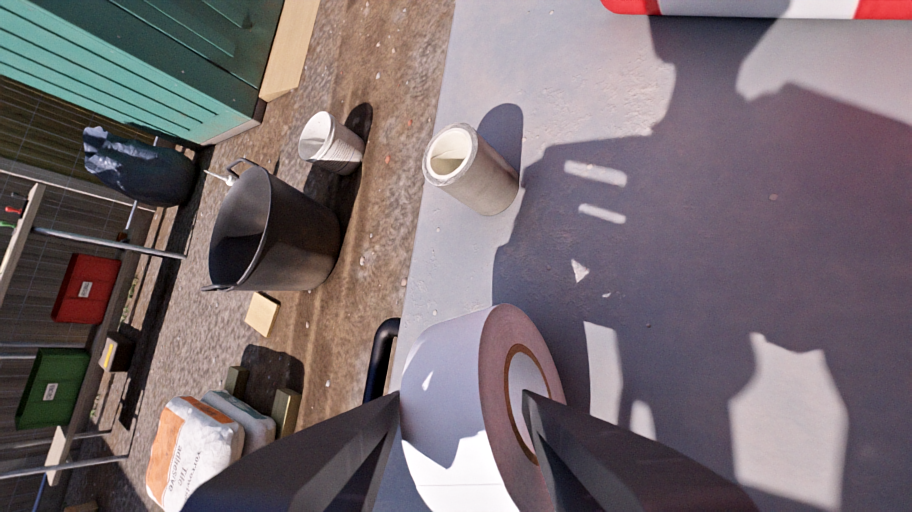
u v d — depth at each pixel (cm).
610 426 9.2
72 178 274.9
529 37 23.8
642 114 18.1
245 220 144.9
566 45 21.9
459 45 27.8
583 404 16.6
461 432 11.1
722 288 14.5
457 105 26.3
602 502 7.3
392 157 135.3
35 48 173.2
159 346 232.5
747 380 13.4
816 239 13.2
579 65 21.0
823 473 11.8
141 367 243.2
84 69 185.3
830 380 12.2
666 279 15.8
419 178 123.6
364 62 164.4
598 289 17.4
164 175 249.9
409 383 13.0
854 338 12.1
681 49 17.8
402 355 23.7
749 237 14.4
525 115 22.5
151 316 256.2
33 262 261.0
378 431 10.8
